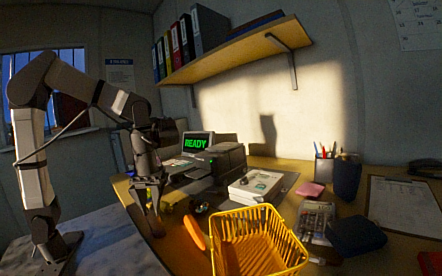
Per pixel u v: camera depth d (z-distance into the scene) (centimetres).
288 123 75.6
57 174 93.2
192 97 122.2
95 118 118.5
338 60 51.5
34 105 17.5
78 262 21.0
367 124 48.8
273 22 42.0
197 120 127.7
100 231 32.4
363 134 50.6
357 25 41.0
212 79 106.0
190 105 130.1
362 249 16.8
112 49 123.4
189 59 75.7
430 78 25.8
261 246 28.1
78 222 35.3
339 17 44.9
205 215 43.0
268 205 31.1
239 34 55.5
